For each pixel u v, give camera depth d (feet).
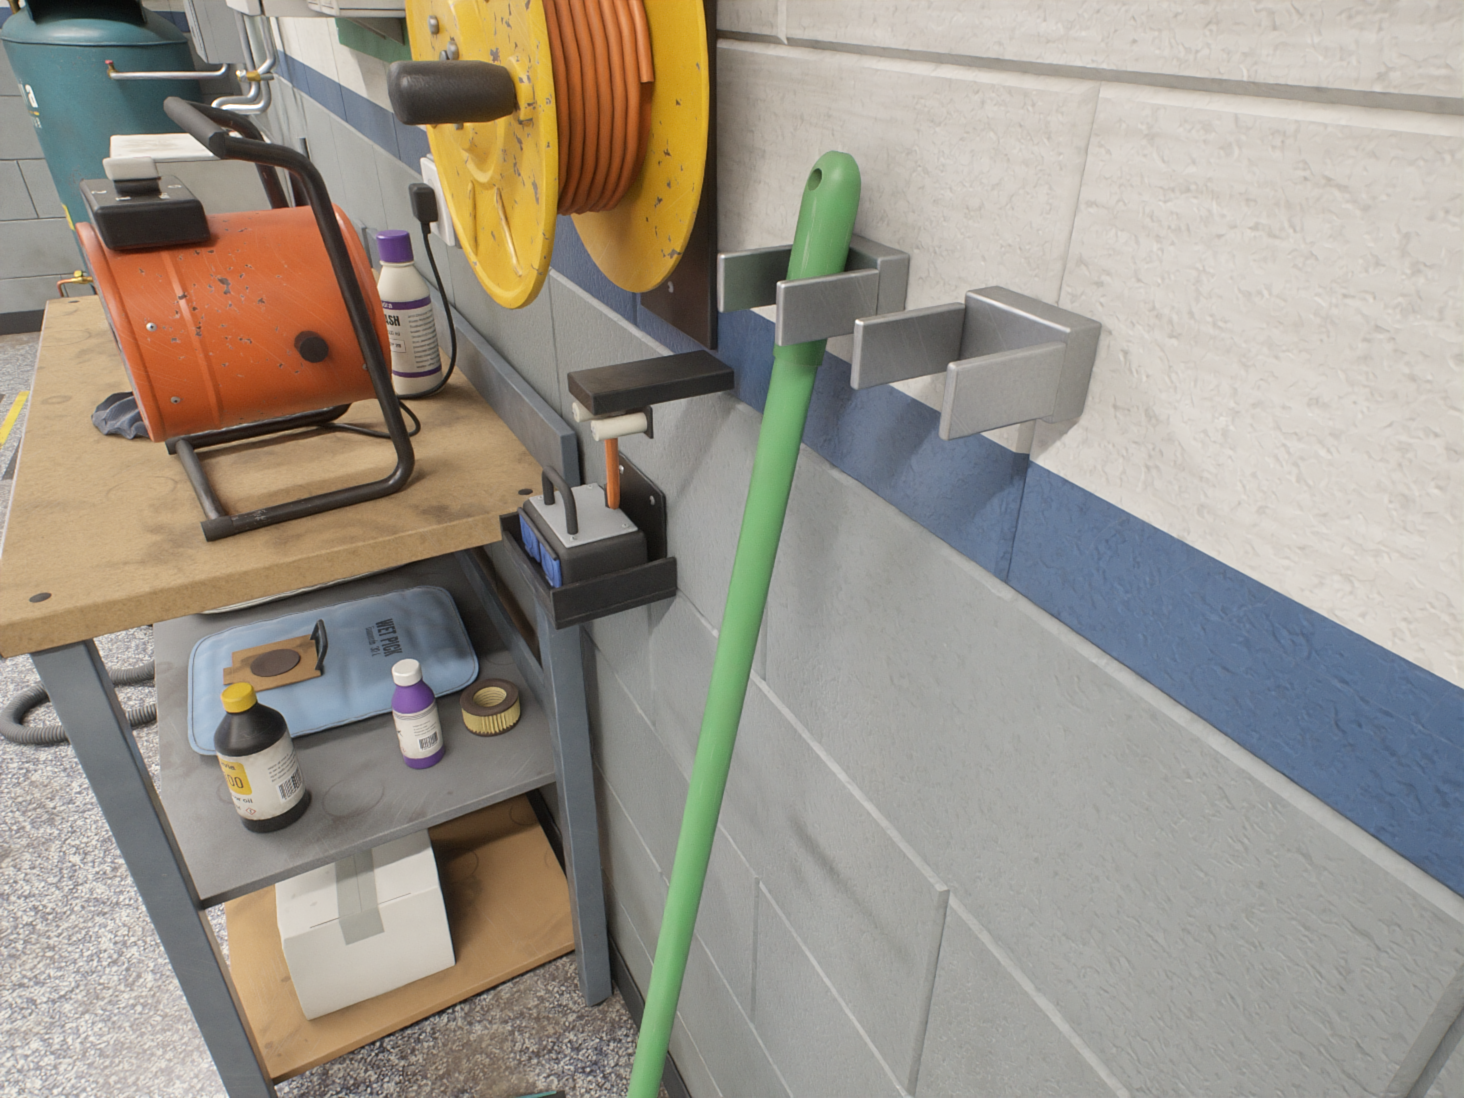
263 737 3.586
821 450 1.892
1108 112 1.139
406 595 5.072
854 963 2.338
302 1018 4.310
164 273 2.745
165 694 4.492
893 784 1.963
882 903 2.130
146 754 6.278
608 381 1.996
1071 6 1.150
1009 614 1.510
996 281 1.360
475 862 5.052
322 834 3.774
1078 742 1.443
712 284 2.092
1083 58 1.151
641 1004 4.476
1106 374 1.231
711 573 2.543
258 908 4.804
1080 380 1.236
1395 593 0.983
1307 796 1.140
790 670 2.262
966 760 1.712
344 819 3.841
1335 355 0.977
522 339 3.610
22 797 5.957
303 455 3.545
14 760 6.229
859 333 1.261
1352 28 0.896
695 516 2.546
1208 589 1.176
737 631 1.792
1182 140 1.066
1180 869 1.327
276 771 3.664
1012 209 1.302
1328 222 0.953
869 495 1.795
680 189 1.796
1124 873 1.426
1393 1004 1.099
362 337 2.982
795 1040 2.833
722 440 2.286
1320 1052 1.203
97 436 3.656
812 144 1.672
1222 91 1.028
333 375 3.064
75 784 6.050
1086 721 1.417
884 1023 2.271
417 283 3.855
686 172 1.758
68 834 5.707
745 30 1.776
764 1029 3.059
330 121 6.385
